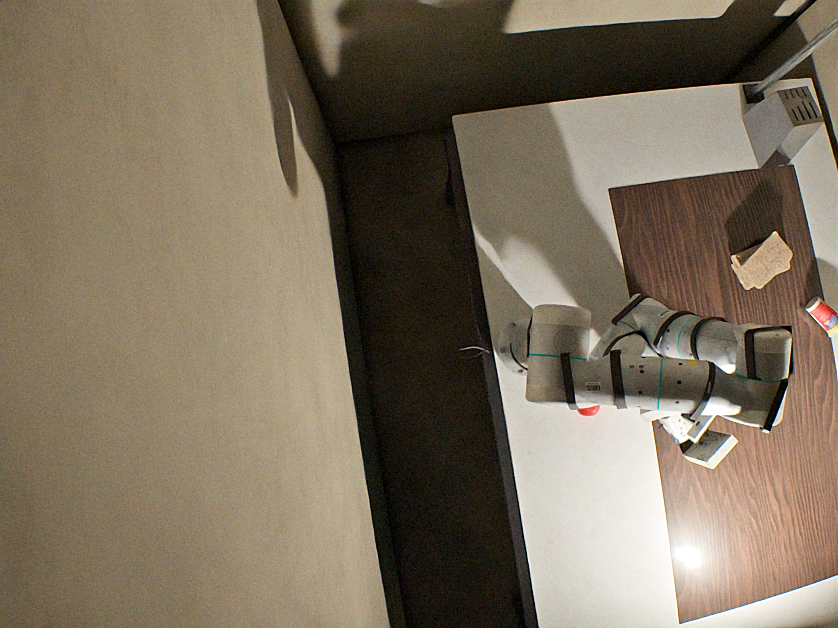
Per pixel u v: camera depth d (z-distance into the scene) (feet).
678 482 5.092
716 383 3.477
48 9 1.167
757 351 3.397
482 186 5.352
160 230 1.735
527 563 5.016
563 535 5.036
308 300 4.203
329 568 3.374
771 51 6.391
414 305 7.894
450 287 7.926
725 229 5.341
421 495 7.635
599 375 3.729
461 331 7.866
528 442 5.119
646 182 5.379
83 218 1.279
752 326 3.575
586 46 6.233
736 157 5.421
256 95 3.360
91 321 1.259
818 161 5.435
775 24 6.045
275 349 3.000
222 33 2.725
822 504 5.077
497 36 5.793
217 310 2.177
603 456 5.113
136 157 1.615
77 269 1.227
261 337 2.760
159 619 1.290
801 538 5.042
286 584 2.433
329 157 7.048
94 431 1.194
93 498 1.136
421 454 7.691
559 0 5.249
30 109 1.088
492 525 7.604
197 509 1.672
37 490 0.953
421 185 8.066
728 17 5.833
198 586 1.559
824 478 5.104
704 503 5.073
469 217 5.330
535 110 5.436
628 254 5.302
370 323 7.862
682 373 3.551
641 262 5.296
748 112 5.321
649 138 5.425
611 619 4.957
